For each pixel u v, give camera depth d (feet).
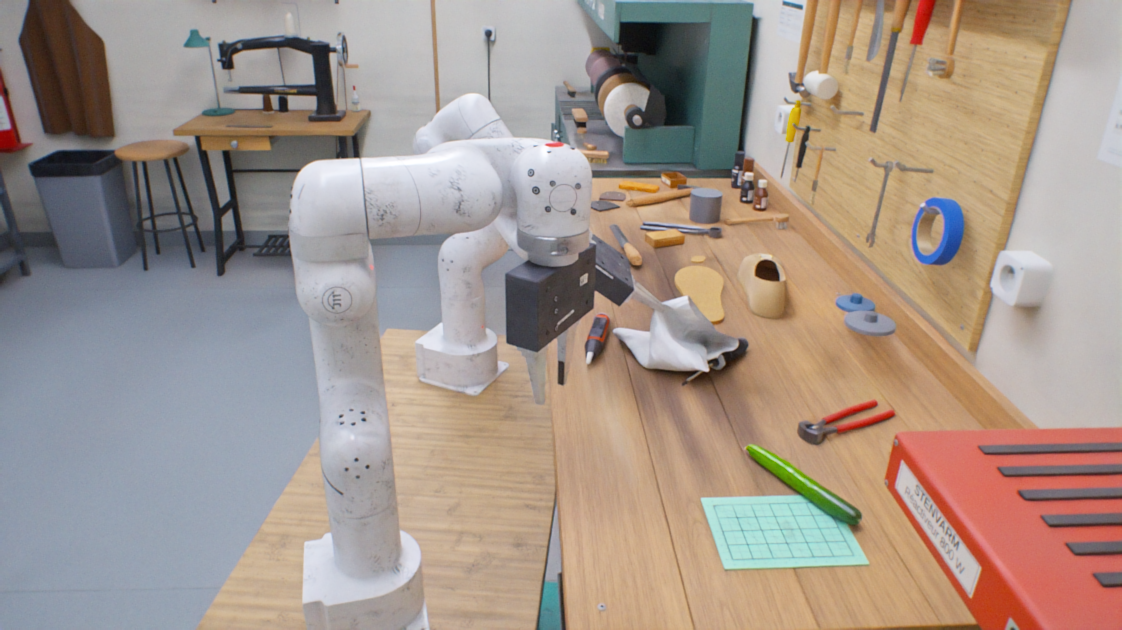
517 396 4.740
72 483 8.153
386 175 2.429
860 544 3.252
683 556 3.176
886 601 2.970
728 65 8.054
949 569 1.981
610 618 2.881
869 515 3.417
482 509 3.800
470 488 3.944
